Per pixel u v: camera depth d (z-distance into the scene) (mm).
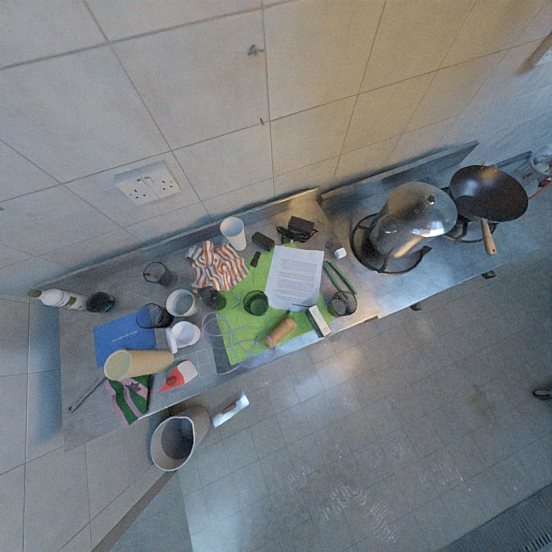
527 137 1290
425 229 656
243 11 376
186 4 343
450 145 1032
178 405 1399
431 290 856
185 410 1286
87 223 636
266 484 1240
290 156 708
